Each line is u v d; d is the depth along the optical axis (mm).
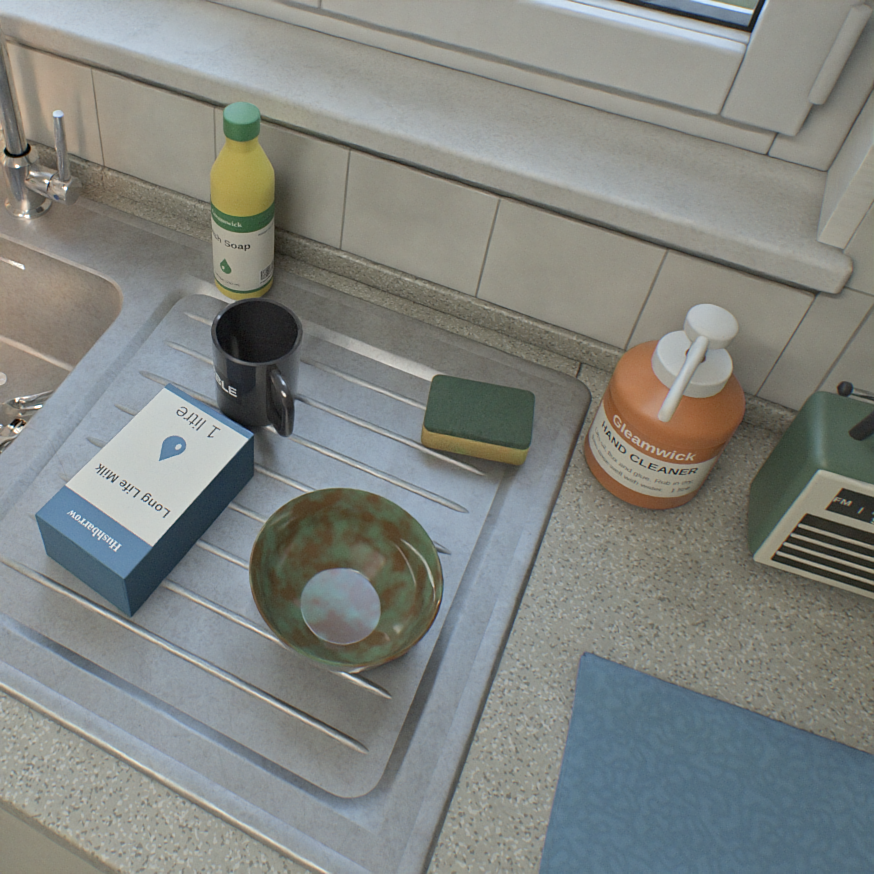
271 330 905
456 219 918
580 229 858
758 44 762
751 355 859
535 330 952
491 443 852
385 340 968
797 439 747
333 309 997
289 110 905
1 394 1137
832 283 757
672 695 706
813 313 802
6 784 679
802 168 831
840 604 778
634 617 769
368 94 904
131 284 1021
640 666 741
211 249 1057
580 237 864
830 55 737
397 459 877
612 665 723
